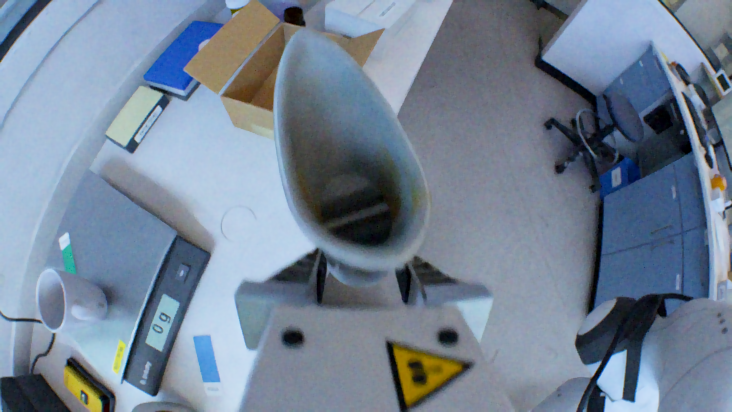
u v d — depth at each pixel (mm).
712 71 930
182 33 449
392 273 1278
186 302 326
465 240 1387
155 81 409
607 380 208
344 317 81
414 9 546
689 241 766
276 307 82
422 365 63
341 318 80
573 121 1812
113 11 279
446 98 1677
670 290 793
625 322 195
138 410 216
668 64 1046
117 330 265
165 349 295
